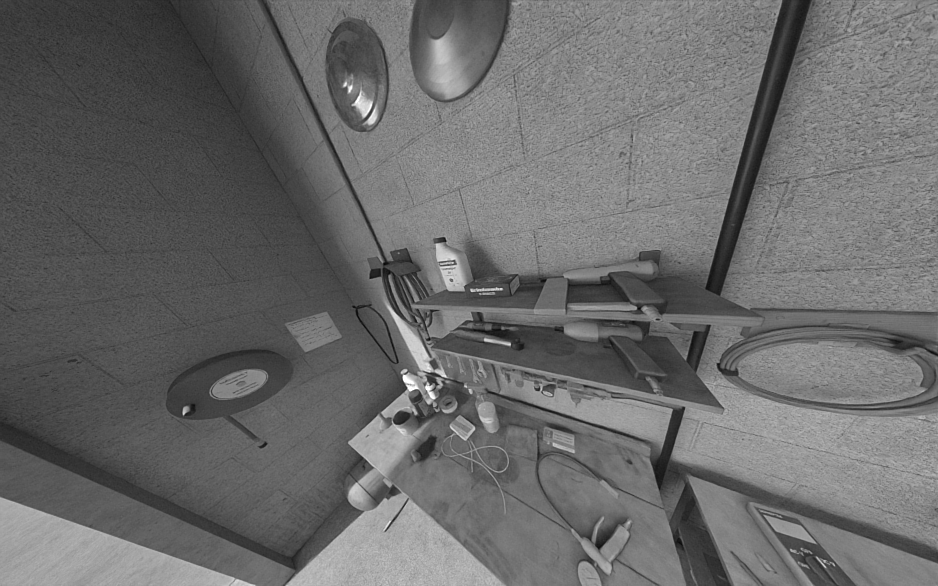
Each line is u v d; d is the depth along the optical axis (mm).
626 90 317
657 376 316
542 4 316
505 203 497
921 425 340
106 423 613
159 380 691
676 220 362
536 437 750
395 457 767
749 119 277
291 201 1017
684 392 300
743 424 480
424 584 842
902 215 258
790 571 394
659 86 300
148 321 676
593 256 459
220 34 687
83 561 1105
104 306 614
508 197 487
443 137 492
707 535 622
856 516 458
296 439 1012
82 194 591
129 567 1048
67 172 574
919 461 363
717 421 507
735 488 578
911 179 244
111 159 628
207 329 781
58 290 561
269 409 929
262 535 899
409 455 766
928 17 201
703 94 285
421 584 843
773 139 276
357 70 479
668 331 461
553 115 374
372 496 1050
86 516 551
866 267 291
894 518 424
